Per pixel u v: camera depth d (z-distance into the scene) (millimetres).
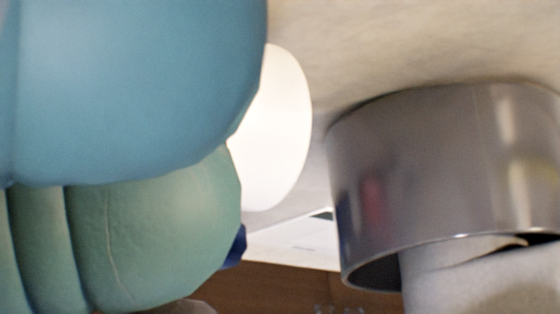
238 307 2092
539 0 355
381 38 369
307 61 380
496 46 385
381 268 464
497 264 403
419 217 396
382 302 2388
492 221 391
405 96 408
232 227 79
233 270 2108
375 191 407
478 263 406
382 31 364
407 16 356
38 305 77
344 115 431
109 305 77
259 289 2143
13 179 64
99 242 74
